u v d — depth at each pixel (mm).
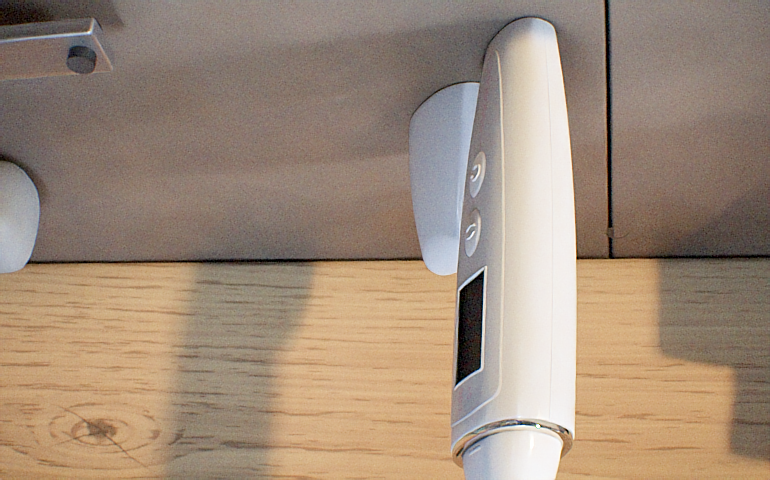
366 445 495
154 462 503
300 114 449
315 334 515
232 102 445
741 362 489
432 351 506
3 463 510
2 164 477
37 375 523
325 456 495
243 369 513
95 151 474
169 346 521
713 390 486
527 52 392
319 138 460
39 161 482
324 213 500
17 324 533
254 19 409
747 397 483
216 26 412
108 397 515
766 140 444
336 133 457
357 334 513
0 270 481
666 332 497
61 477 505
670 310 500
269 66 428
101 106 451
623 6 393
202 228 515
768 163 455
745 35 400
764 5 388
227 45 420
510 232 367
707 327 496
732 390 485
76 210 509
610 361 496
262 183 486
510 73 391
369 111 445
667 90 425
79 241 529
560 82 392
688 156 455
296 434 500
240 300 524
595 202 483
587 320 503
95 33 392
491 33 408
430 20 404
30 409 517
